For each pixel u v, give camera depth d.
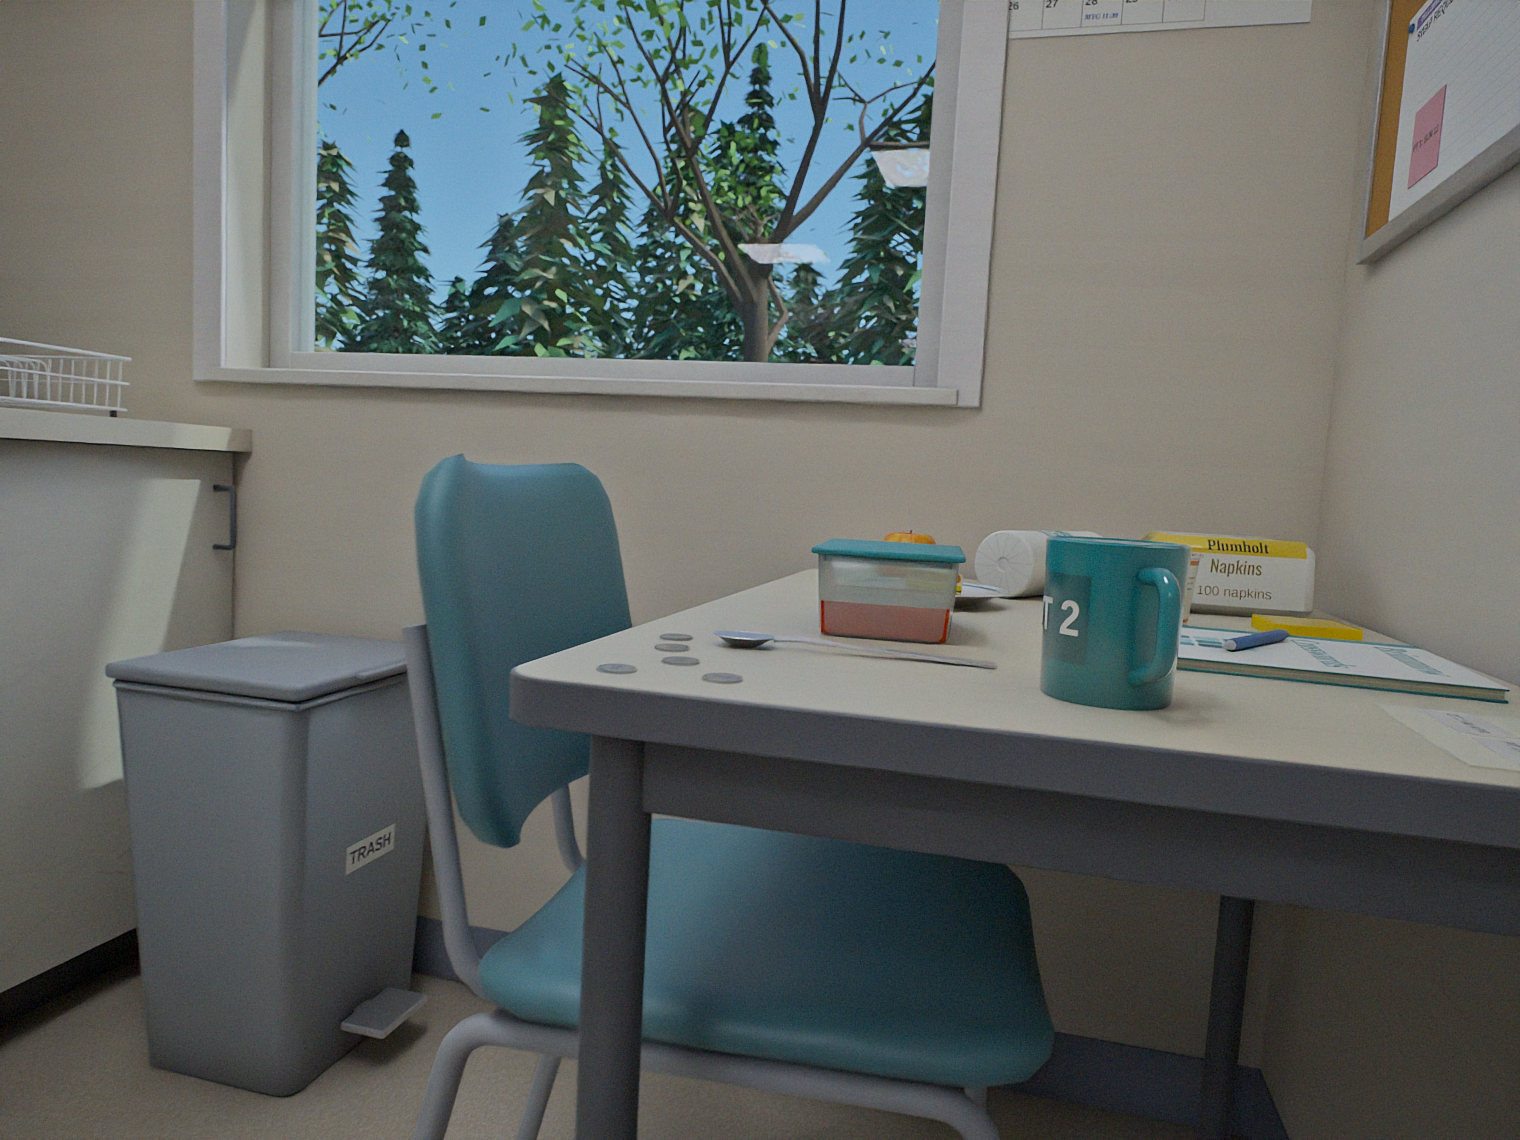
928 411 1.414
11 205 1.796
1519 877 0.495
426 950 1.688
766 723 0.535
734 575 1.504
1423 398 0.982
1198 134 1.300
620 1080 0.625
